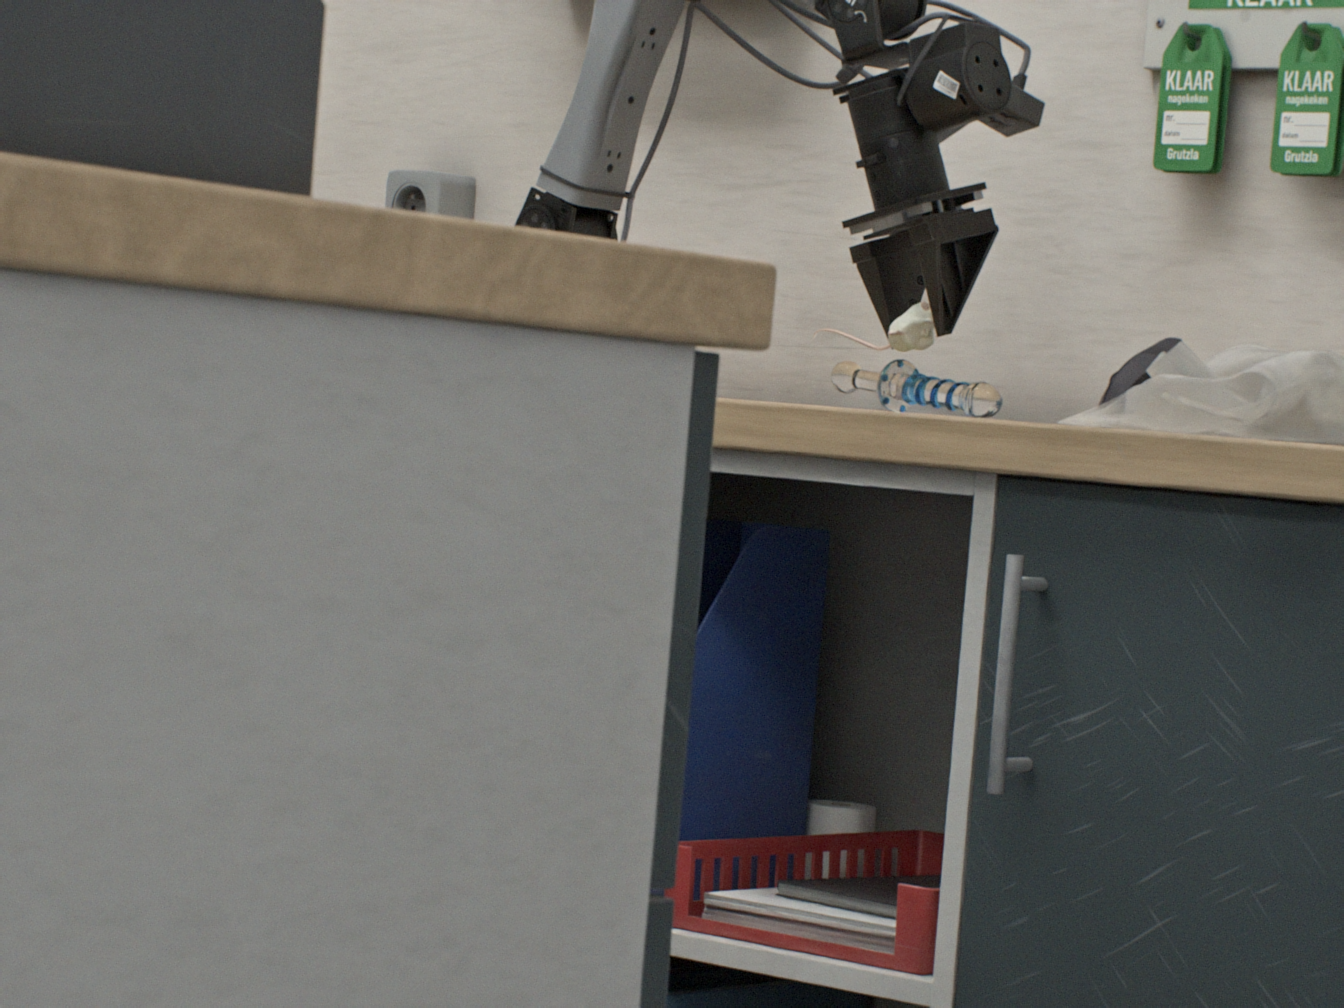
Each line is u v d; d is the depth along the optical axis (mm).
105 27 1397
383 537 1482
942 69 2987
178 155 1429
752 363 3459
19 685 1346
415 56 3728
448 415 1505
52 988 1370
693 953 2954
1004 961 2762
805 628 3216
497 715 1542
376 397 1473
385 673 1489
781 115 3448
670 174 3525
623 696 1602
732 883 3167
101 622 1373
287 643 1446
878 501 3314
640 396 1595
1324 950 2603
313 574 1454
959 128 3082
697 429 1629
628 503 1595
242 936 1441
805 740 3229
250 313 1417
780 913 2952
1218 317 3161
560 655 1569
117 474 1373
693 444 1627
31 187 1318
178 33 1425
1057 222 3261
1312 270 3108
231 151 1450
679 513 1621
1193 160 3137
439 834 1521
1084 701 2727
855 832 3232
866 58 3049
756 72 3467
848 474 2862
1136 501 2706
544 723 1565
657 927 1634
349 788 1479
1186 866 2671
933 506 3278
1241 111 3154
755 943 2940
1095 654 2723
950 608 3264
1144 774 2695
